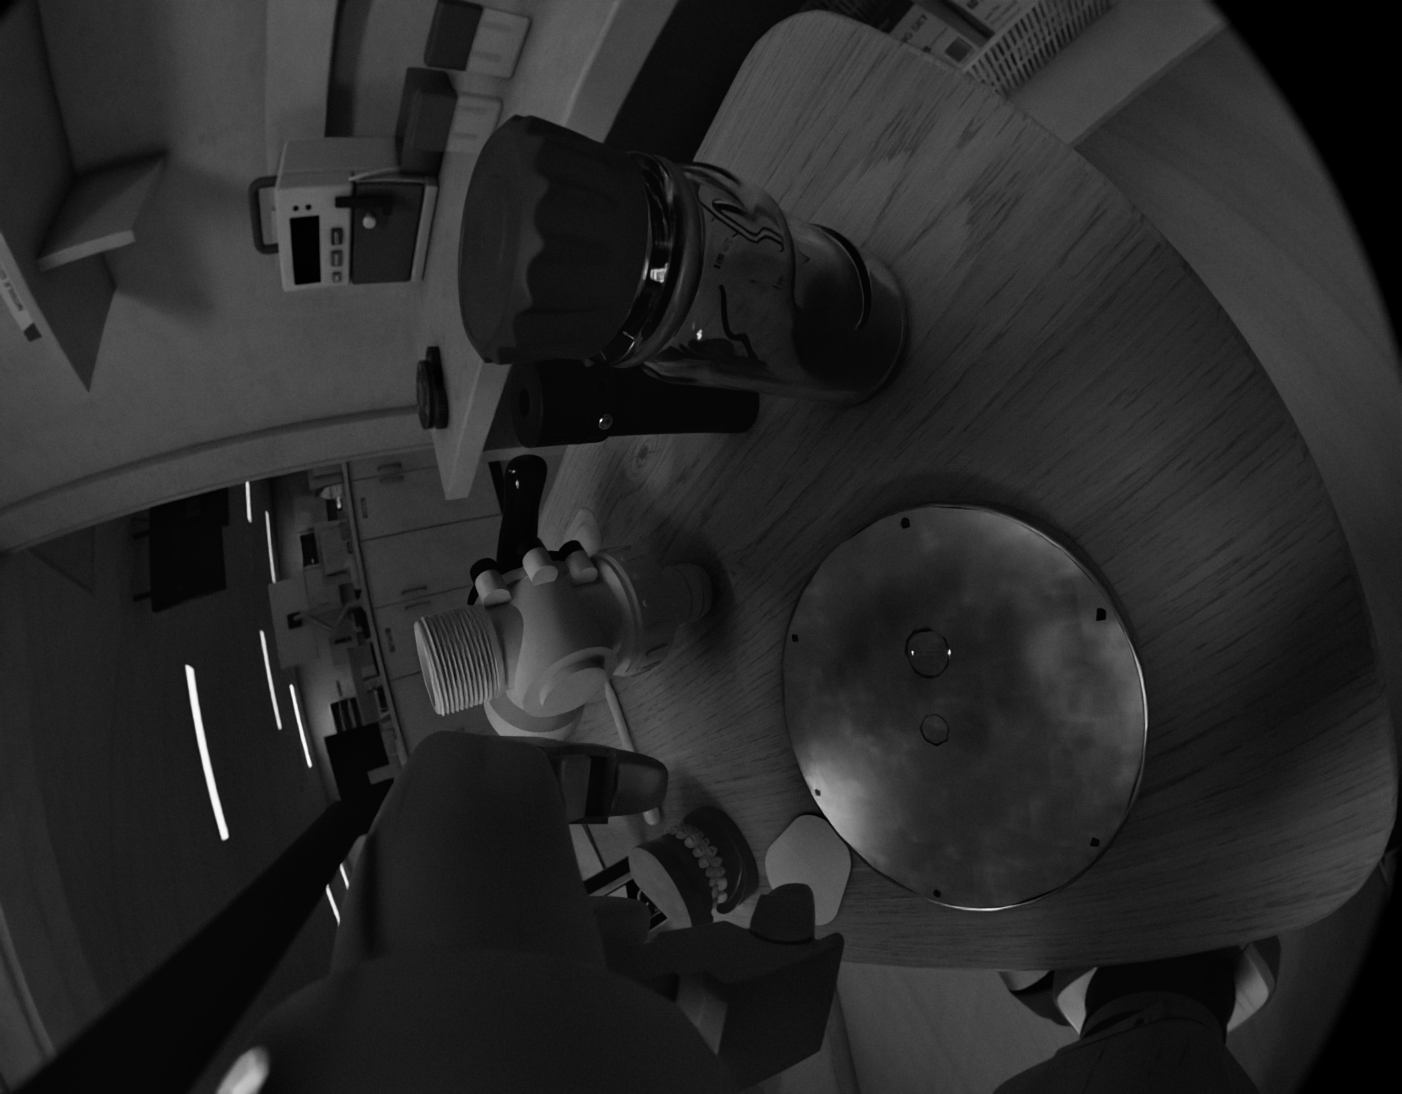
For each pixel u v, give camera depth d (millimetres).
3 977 305
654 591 219
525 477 198
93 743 1280
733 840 273
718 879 264
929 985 940
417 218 448
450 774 74
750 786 263
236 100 311
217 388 765
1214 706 63
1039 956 113
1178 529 70
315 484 3151
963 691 128
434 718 2405
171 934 1383
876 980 1114
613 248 76
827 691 180
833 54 106
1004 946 128
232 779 2958
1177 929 65
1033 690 106
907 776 151
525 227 67
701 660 281
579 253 72
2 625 604
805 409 180
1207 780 64
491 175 75
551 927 50
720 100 581
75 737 1153
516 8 201
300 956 2941
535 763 93
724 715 272
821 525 188
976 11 214
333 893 4884
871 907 193
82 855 977
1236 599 56
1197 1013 61
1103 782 86
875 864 168
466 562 2721
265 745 4160
